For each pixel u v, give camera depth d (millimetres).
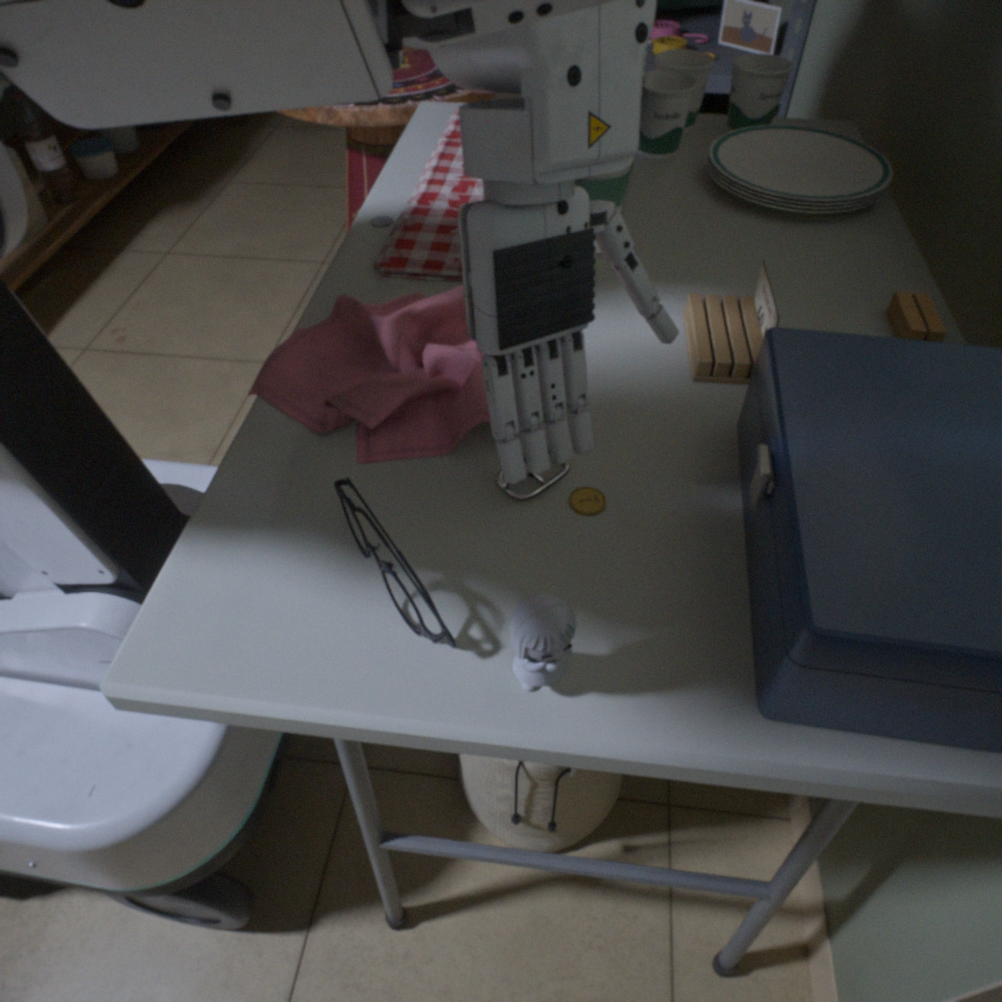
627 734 396
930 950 662
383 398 547
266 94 165
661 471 530
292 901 991
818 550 366
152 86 160
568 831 983
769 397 460
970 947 602
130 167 2191
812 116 1288
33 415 603
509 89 372
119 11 138
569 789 864
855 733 395
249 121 2838
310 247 2176
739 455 532
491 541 487
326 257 2136
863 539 371
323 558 478
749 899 990
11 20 139
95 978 930
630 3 336
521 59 328
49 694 785
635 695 411
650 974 932
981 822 605
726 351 590
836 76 1171
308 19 143
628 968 936
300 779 1104
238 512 505
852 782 382
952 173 757
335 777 1106
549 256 421
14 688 790
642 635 438
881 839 780
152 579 731
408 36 163
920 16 867
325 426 563
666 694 412
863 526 376
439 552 481
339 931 967
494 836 1047
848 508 385
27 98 1847
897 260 727
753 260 728
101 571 689
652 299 509
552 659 375
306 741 1144
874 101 995
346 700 410
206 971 936
